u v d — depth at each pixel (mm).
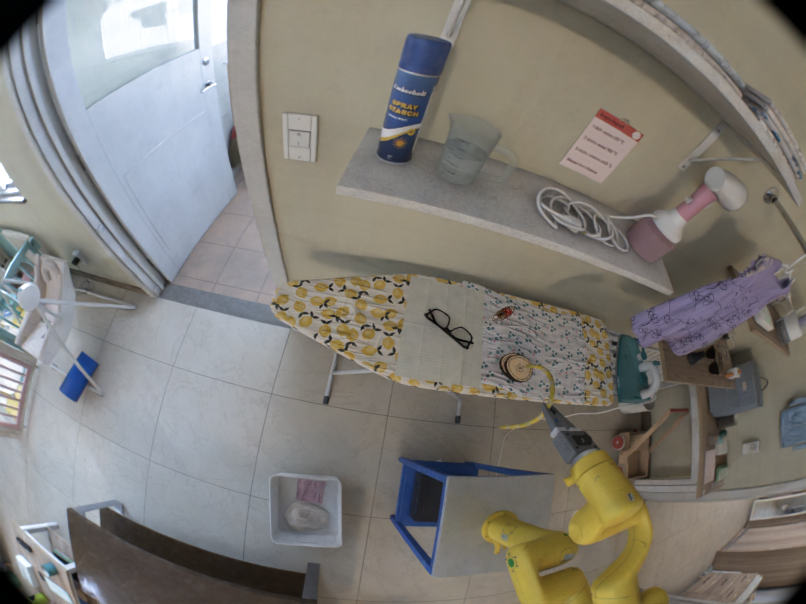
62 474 731
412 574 1079
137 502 888
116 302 1312
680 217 384
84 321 1208
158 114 817
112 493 846
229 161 1610
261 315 1555
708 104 231
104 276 1259
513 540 558
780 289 325
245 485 1140
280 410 1363
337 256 871
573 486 1471
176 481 1034
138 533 708
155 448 1076
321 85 379
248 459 1207
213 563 773
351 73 358
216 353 1402
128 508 845
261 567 837
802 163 112
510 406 1642
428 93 305
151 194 1052
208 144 1307
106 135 603
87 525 463
